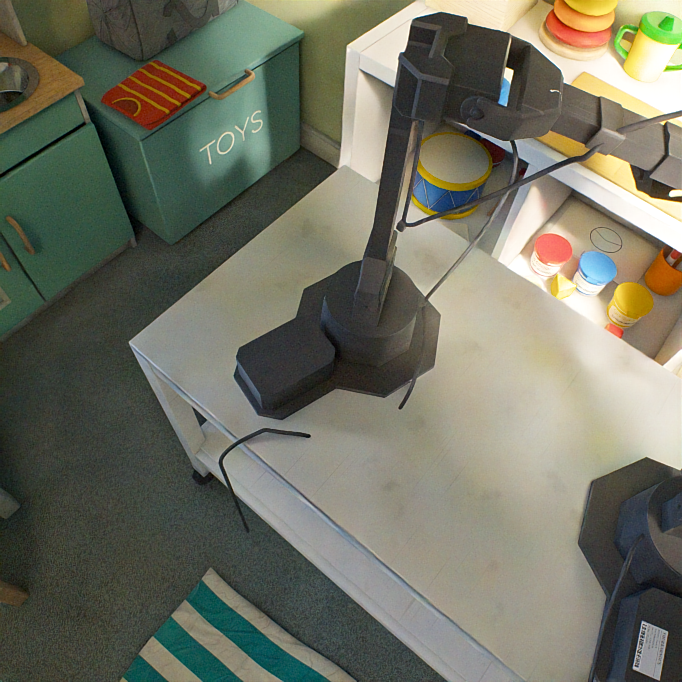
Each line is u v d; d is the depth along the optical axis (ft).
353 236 3.062
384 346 2.511
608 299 3.873
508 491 2.411
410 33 1.578
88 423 4.566
